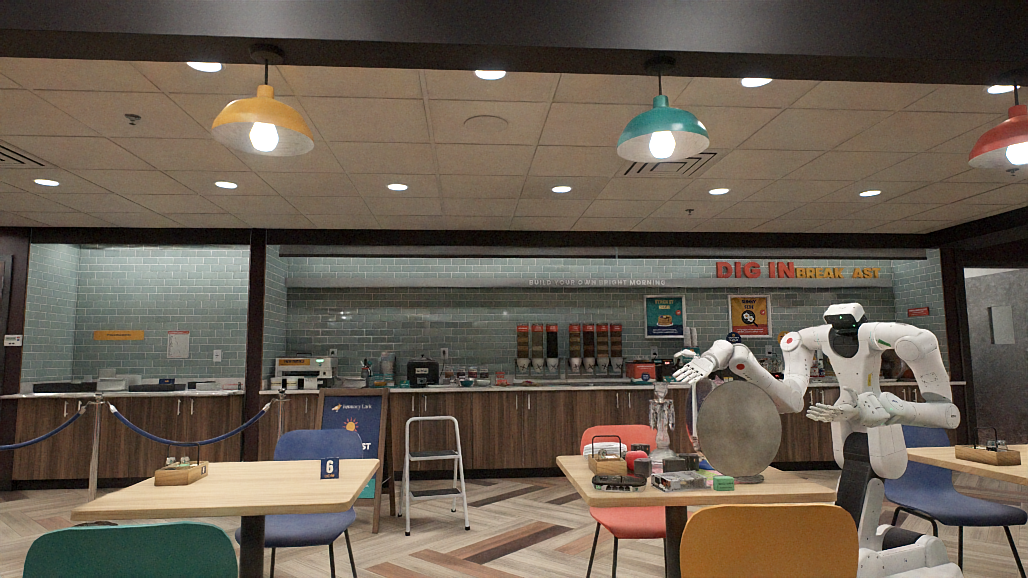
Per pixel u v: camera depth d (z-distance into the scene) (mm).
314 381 5852
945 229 6094
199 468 2040
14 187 4361
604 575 3181
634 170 4060
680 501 1740
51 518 4436
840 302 6939
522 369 6250
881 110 3130
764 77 2403
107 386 5607
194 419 5549
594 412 5846
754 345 6807
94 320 6274
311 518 2662
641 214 5368
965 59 2277
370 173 4118
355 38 2098
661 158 2412
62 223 5512
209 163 3868
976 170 4163
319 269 6510
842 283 6875
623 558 3445
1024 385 6661
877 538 2365
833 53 2236
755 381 2309
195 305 6369
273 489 1879
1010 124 2297
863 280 6898
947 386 2080
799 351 2453
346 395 4275
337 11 2102
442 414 5730
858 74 2385
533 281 6595
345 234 5871
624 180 4321
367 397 4266
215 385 5678
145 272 6363
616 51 2187
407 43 2119
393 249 5948
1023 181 4443
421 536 3905
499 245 5980
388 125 3263
